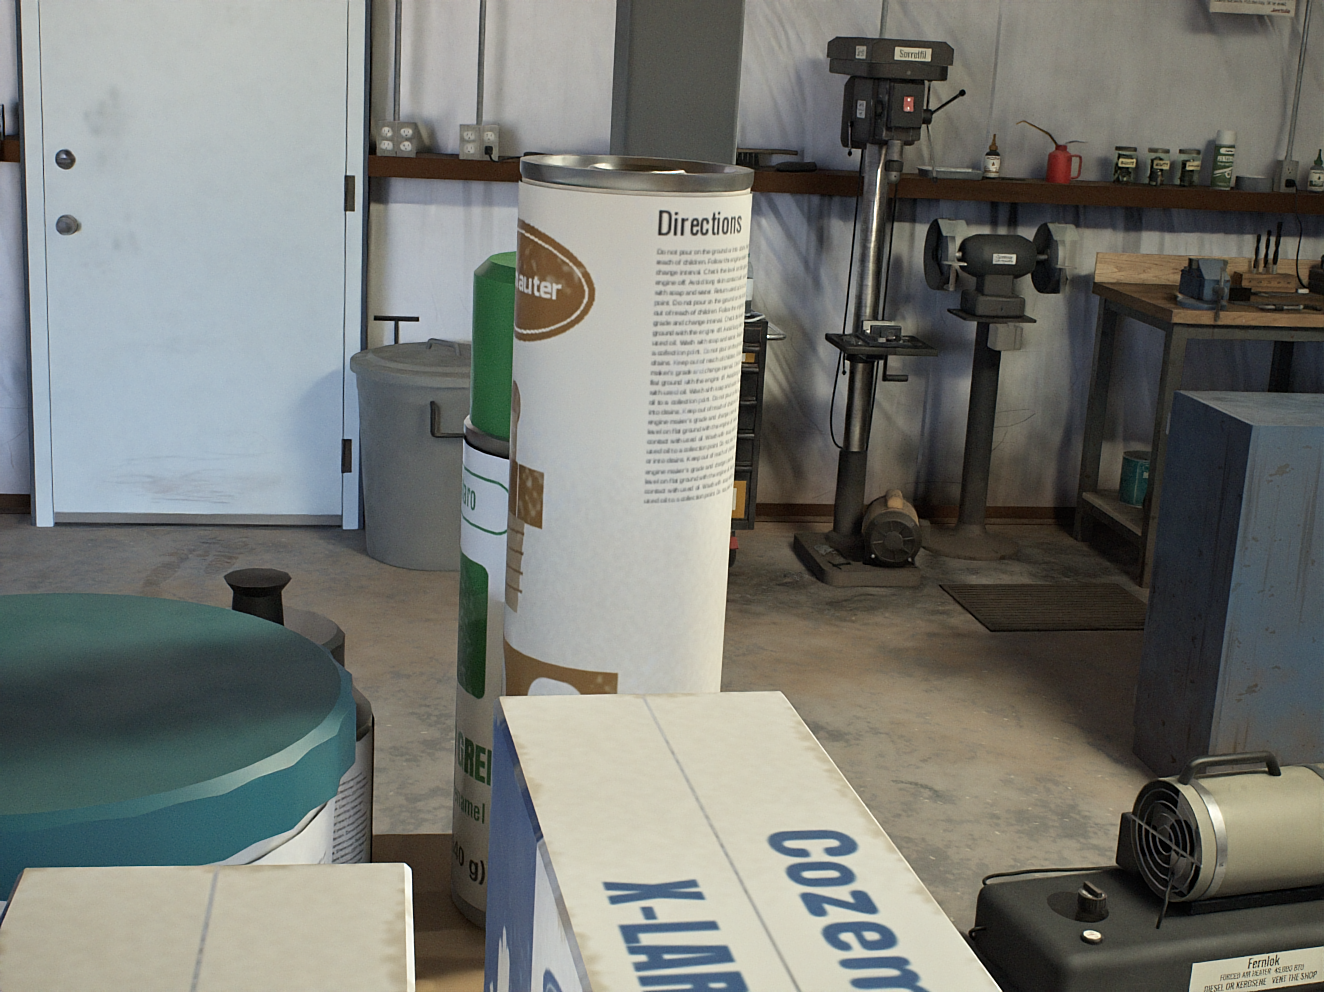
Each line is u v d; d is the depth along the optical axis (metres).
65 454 5.884
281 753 0.374
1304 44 6.256
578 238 0.413
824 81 6.149
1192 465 4.197
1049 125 6.317
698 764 0.366
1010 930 3.279
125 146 5.677
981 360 6.079
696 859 0.324
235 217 5.780
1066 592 5.780
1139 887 3.405
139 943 0.285
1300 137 6.464
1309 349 6.659
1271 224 6.537
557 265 0.418
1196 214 6.490
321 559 5.734
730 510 0.448
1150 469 5.834
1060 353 6.519
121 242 5.747
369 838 0.557
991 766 4.367
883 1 5.922
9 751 0.367
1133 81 6.314
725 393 0.433
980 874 3.793
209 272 5.810
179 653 0.428
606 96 6.063
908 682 4.911
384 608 5.292
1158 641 4.362
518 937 0.355
